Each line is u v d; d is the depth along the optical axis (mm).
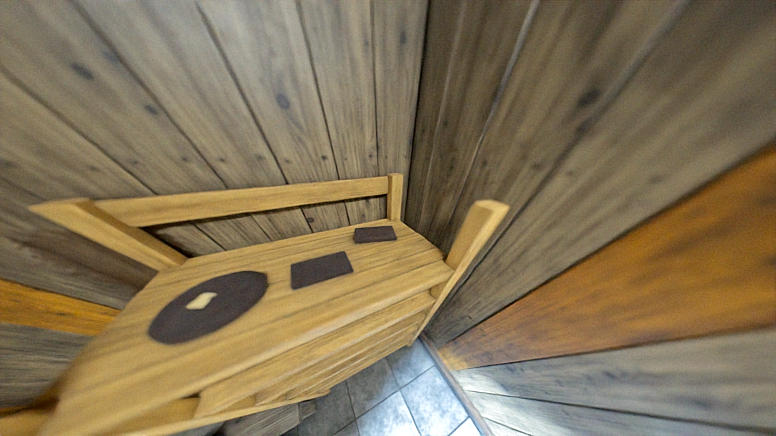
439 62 375
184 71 278
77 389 216
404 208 762
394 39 363
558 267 316
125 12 228
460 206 475
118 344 264
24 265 353
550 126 257
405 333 849
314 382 674
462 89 352
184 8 243
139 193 354
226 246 517
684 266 200
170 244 446
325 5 295
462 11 304
